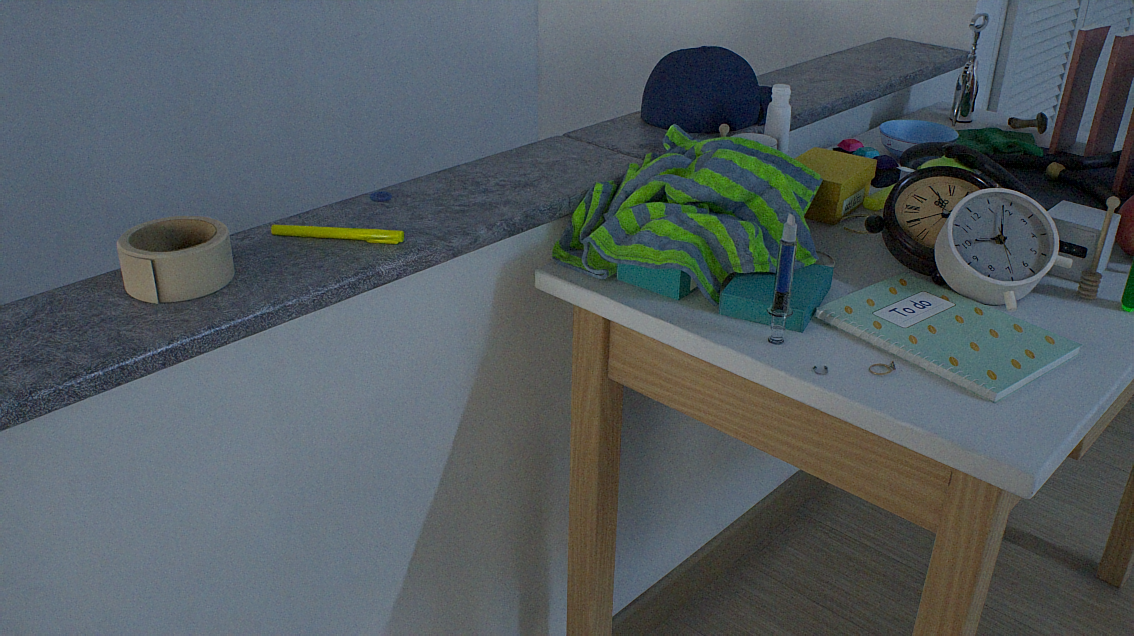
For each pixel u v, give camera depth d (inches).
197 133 77.76
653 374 42.74
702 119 52.65
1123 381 35.89
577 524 49.13
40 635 32.76
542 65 102.01
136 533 34.23
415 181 45.85
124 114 73.05
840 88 61.73
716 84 52.23
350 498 41.26
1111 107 56.09
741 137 49.77
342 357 38.46
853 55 69.83
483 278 42.76
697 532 65.55
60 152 70.57
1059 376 35.75
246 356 35.20
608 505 48.53
